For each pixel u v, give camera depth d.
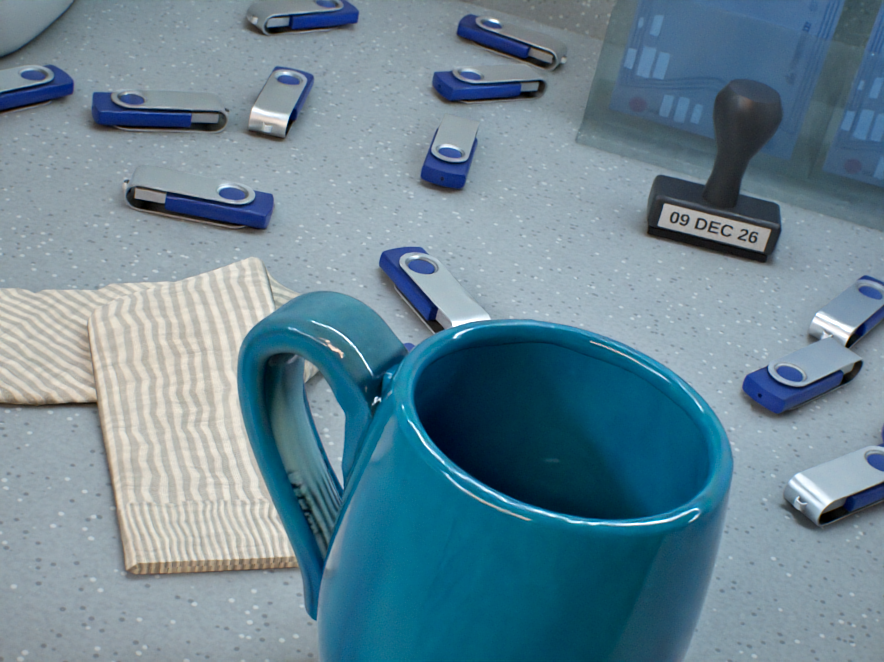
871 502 0.531
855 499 0.523
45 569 0.434
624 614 0.336
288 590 0.447
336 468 0.498
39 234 0.576
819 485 0.521
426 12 0.829
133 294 0.525
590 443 0.403
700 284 0.643
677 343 0.601
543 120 0.745
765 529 0.515
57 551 0.441
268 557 0.450
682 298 0.631
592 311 0.608
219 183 0.610
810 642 0.472
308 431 0.399
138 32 0.739
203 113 0.664
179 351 0.507
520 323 0.384
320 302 0.379
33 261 0.561
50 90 0.656
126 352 0.504
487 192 0.673
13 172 0.609
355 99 0.724
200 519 0.458
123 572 0.440
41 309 0.528
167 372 0.502
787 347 0.615
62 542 0.445
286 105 0.678
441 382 0.383
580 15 0.841
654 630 0.344
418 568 0.339
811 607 0.486
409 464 0.338
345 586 0.361
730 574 0.492
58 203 0.597
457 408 0.396
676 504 0.385
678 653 0.361
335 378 0.371
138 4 0.766
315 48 0.762
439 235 0.634
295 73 0.707
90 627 0.420
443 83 0.736
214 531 0.455
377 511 0.348
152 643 0.420
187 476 0.473
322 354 0.370
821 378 0.582
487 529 0.327
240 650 0.424
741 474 0.538
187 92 0.670
